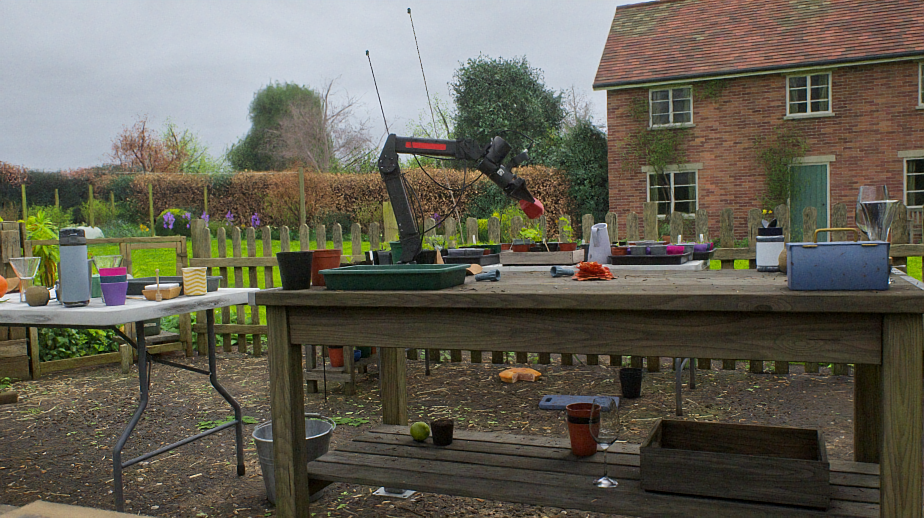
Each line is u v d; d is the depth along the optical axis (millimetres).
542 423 3648
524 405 4013
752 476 1850
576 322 1805
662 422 2213
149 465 3206
